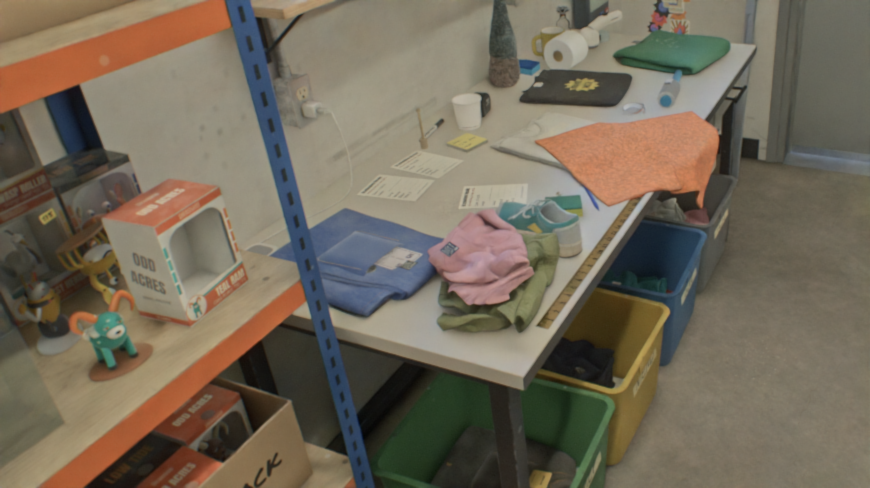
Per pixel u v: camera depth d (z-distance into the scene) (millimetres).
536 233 1533
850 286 2651
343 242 1509
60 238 1122
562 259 1500
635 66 2434
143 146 1362
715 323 2506
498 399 1311
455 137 2032
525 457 1410
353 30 1821
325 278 1432
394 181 1820
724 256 2846
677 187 1770
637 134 1935
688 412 2166
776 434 2082
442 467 1873
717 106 2184
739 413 2155
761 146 3496
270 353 1739
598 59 2533
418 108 1927
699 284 2630
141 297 1057
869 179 3317
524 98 2212
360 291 1390
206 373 1010
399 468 1770
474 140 1988
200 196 1041
